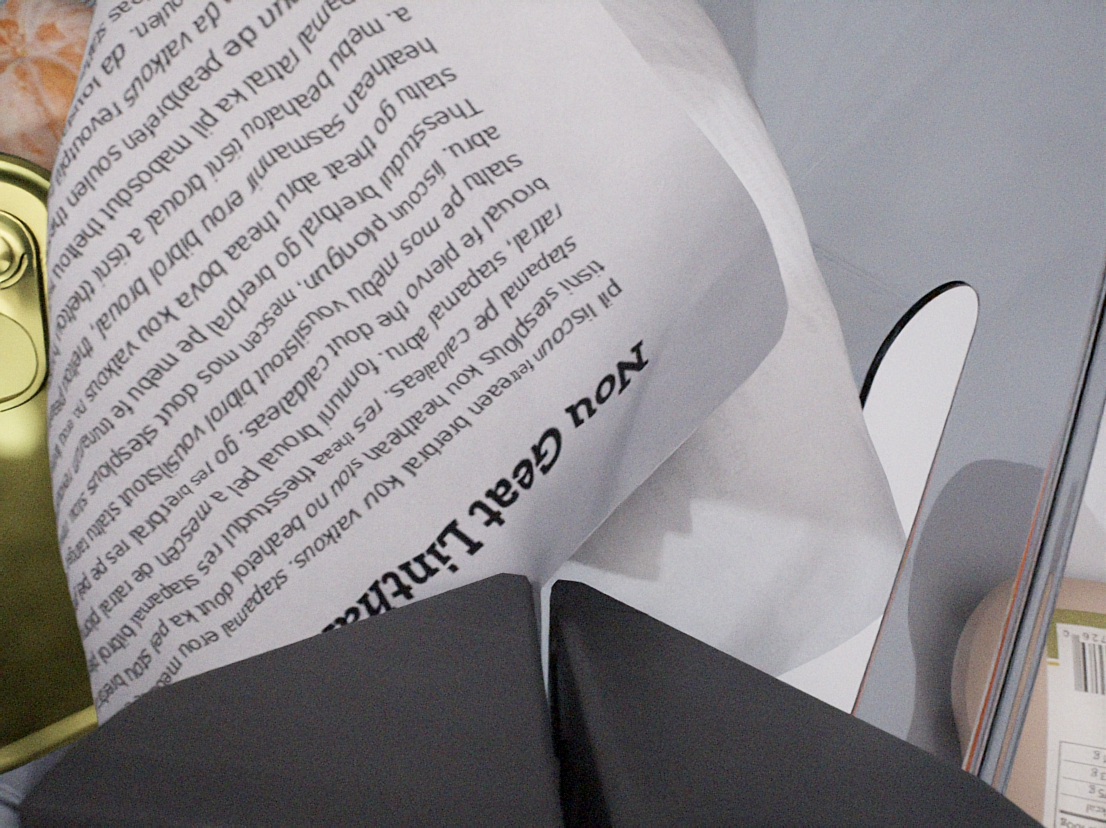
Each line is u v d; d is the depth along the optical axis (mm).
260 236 97
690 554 111
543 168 99
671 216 94
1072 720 224
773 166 133
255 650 107
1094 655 228
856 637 278
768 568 109
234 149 94
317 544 106
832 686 273
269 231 97
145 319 97
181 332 98
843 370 116
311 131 95
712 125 129
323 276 100
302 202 97
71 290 96
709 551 111
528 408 103
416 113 96
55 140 224
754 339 64
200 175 95
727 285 79
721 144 128
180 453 101
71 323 98
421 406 105
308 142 96
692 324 82
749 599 110
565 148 98
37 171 139
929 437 302
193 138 94
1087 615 235
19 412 148
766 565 109
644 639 71
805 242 129
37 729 161
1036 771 228
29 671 158
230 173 95
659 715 52
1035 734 228
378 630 64
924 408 305
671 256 93
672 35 141
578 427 98
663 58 136
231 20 92
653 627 77
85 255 95
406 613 70
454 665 57
